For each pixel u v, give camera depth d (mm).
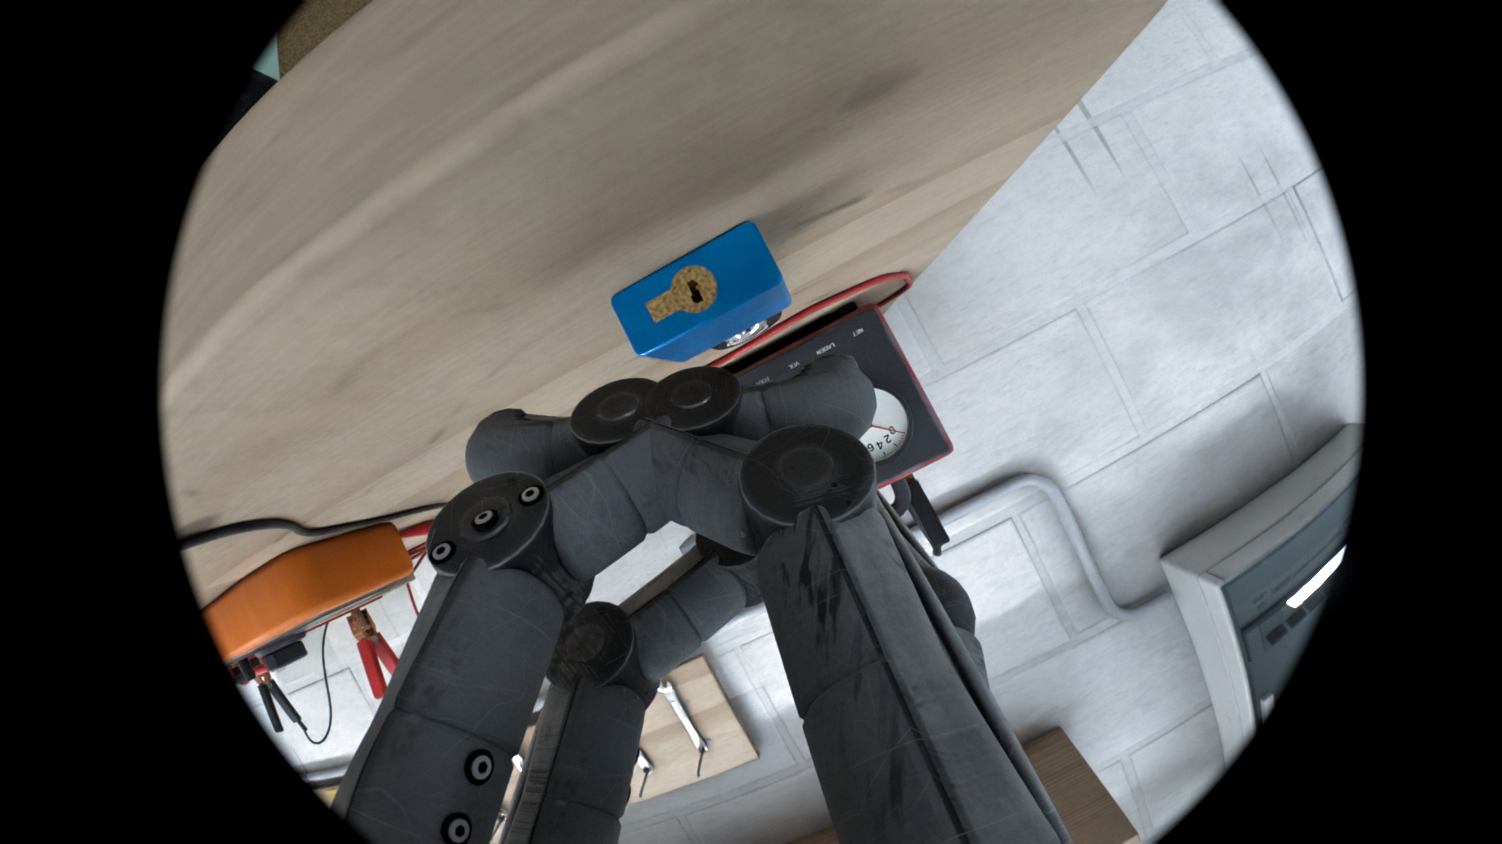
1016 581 645
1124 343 637
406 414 145
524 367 161
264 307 68
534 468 81
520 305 117
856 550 57
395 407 135
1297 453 612
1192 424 626
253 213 67
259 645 233
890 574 56
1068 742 600
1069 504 641
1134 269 638
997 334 652
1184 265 630
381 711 50
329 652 736
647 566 689
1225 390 624
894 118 118
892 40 86
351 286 77
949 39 94
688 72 71
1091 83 157
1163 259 634
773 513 61
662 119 79
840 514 60
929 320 660
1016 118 159
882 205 184
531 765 77
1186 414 629
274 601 223
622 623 92
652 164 89
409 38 64
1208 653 580
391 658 519
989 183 232
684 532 685
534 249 97
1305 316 611
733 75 76
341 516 224
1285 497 568
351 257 70
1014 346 650
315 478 154
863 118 111
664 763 653
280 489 144
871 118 113
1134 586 631
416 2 64
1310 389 610
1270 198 618
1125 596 632
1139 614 611
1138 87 637
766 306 154
